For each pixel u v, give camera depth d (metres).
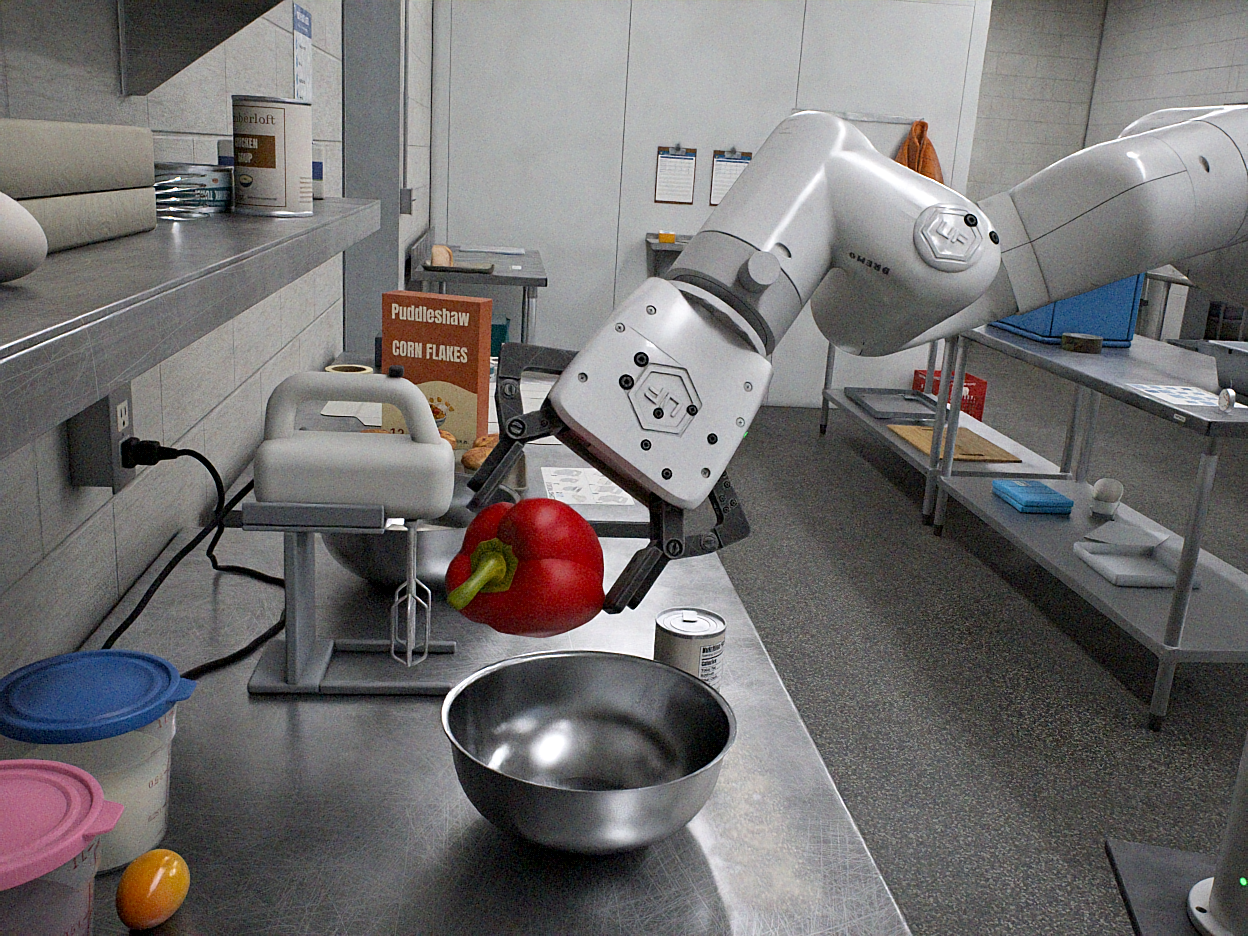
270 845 0.881
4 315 0.418
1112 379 3.370
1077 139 11.258
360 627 1.287
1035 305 0.732
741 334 0.619
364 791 0.963
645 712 1.025
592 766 1.007
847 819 0.968
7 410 0.367
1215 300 11.861
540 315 6.784
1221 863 0.946
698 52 6.474
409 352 2.054
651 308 0.608
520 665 1.011
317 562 1.475
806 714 3.102
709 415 0.606
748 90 6.559
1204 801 2.790
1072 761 2.942
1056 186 0.712
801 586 4.053
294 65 2.302
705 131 6.596
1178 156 0.681
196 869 0.847
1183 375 3.531
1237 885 0.924
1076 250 0.708
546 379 2.819
